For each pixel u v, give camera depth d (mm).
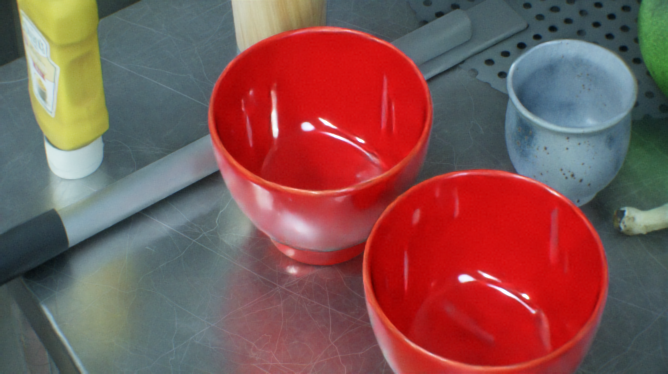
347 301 1082
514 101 1093
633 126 1191
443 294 1048
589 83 1147
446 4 1287
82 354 1055
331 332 1064
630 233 1112
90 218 1108
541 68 1138
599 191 1146
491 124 1195
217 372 1043
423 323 1035
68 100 1107
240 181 1040
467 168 1165
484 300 1048
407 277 1033
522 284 1044
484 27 1259
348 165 1138
